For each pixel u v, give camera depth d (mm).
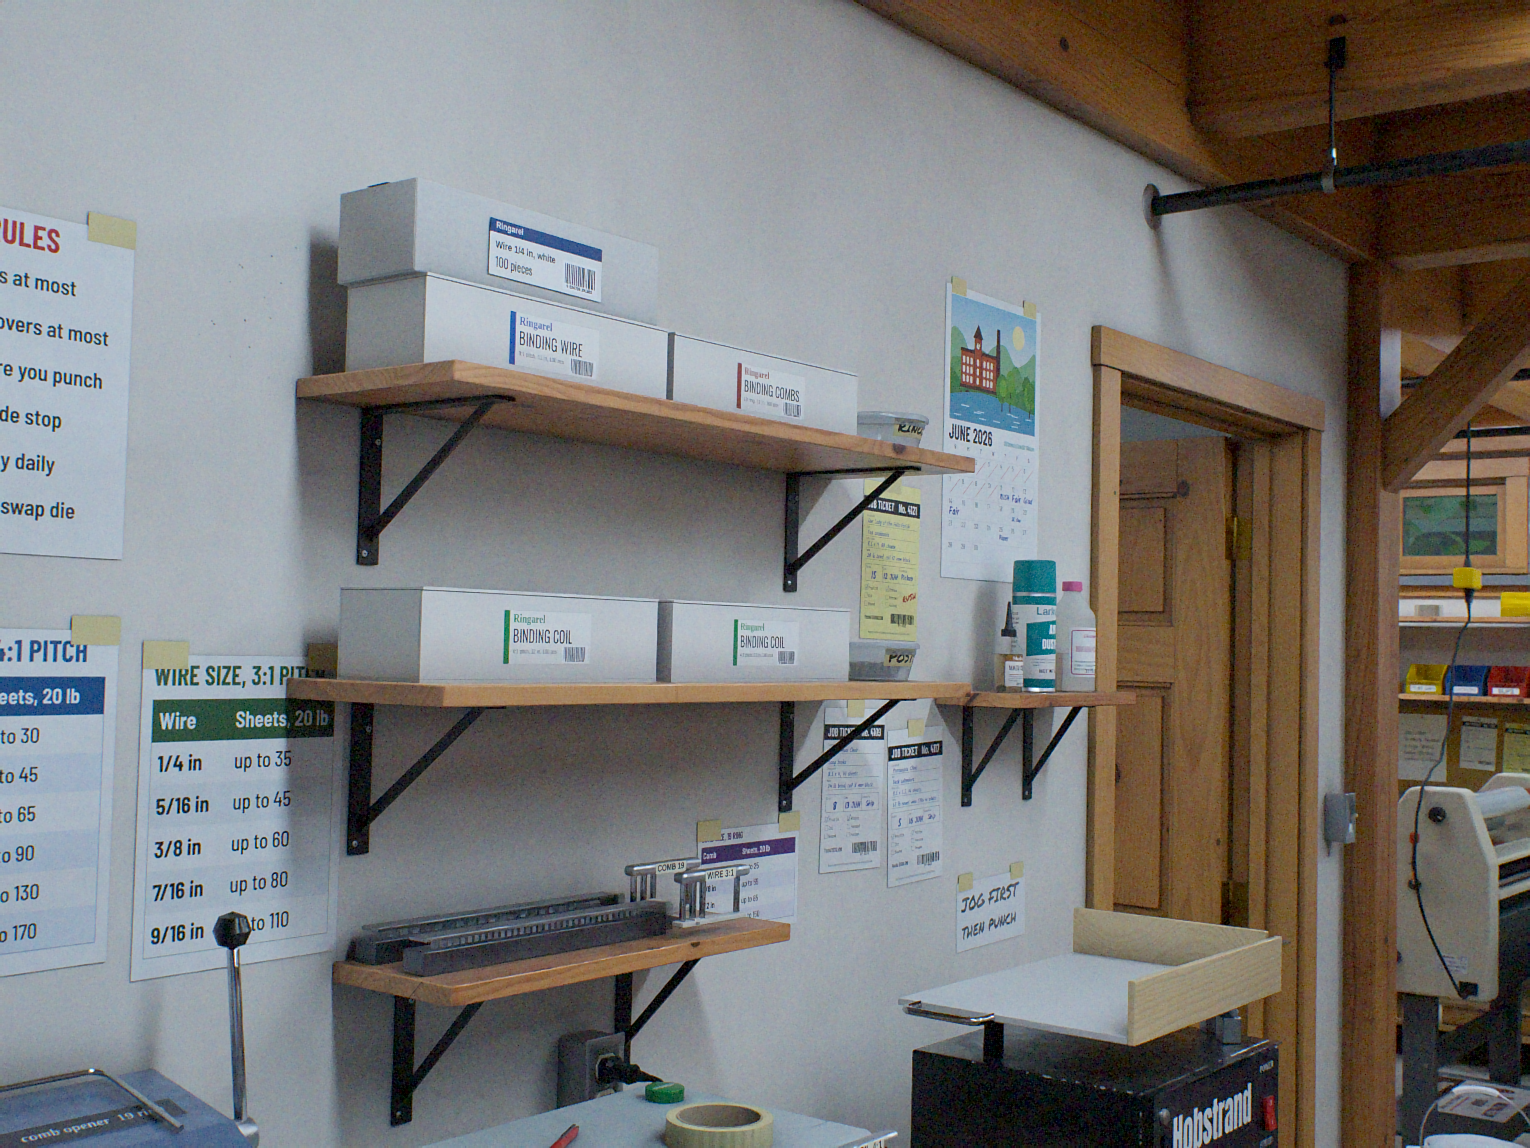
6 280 1397
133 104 1489
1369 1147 3719
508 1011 1825
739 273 2142
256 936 1578
